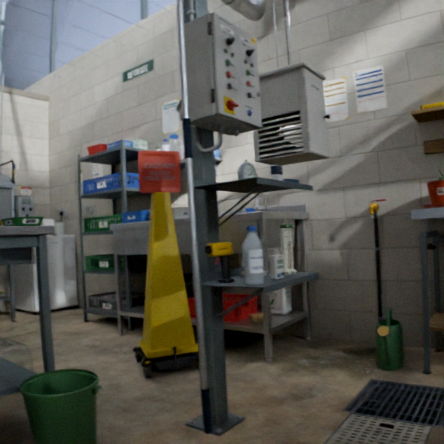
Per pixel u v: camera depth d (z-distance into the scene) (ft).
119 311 10.534
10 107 15.176
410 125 7.981
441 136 7.613
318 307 9.257
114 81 13.793
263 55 10.111
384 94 8.286
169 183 7.984
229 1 8.660
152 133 12.589
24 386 4.538
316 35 9.213
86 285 14.812
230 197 10.768
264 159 6.310
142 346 7.646
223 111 4.695
